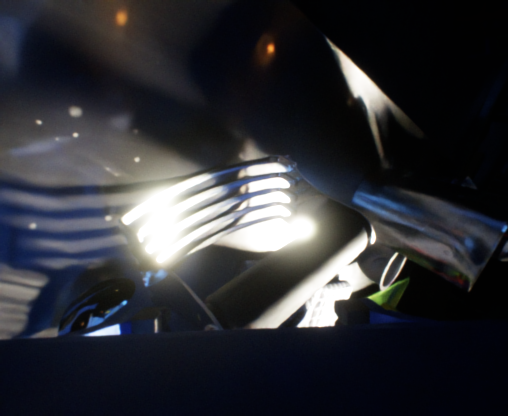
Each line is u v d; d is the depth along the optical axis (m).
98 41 0.128
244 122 0.202
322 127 0.265
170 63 0.152
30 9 0.110
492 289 5.389
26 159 0.128
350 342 0.055
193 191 0.196
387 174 0.353
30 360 0.052
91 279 0.171
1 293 0.142
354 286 0.517
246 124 0.203
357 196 0.359
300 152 0.258
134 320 0.095
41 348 0.056
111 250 0.172
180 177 0.184
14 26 0.109
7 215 0.131
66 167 0.139
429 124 2.609
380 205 0.336
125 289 0.180
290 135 0.240
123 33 0.133
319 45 0.221
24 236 0.139
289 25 0.194
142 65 0.144
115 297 0.181
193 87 0.166
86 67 0.129
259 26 0.179
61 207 0.145
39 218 0.140
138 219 0.176
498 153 3.670
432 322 0.065
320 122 0.260
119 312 0.194
